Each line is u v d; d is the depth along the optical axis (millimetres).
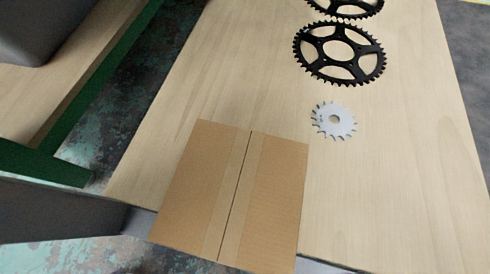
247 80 422
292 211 277
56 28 437
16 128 366
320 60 442
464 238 297
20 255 449
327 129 367
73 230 226
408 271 278
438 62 453
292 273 246
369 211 312
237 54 455
